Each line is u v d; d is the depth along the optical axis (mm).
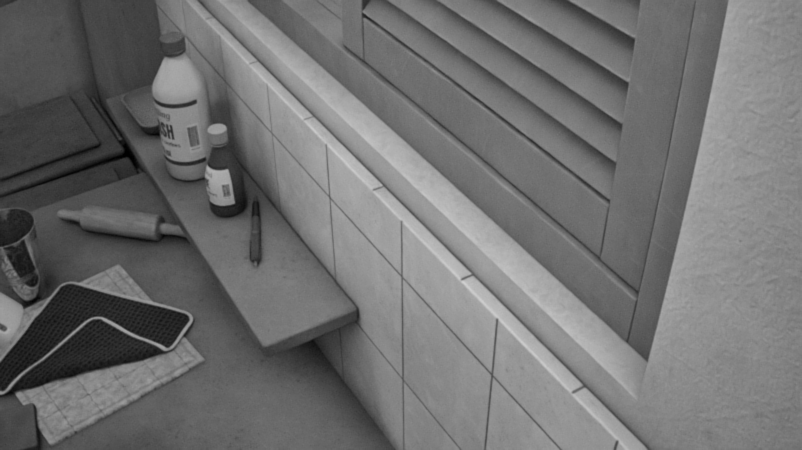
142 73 1713
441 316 823
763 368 494
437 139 815
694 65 507
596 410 650
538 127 690
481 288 756
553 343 695
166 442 1078
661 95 547
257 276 1050
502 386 762
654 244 595
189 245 1377
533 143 698
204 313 1259
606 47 589
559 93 658
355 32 898
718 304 512
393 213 840
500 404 777
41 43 2157
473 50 728
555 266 713
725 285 502
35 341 1200
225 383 1156
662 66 537
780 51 412
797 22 396
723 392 532
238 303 1014
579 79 623
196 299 1282
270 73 1049
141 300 1269
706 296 520
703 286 519
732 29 434
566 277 704
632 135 584
